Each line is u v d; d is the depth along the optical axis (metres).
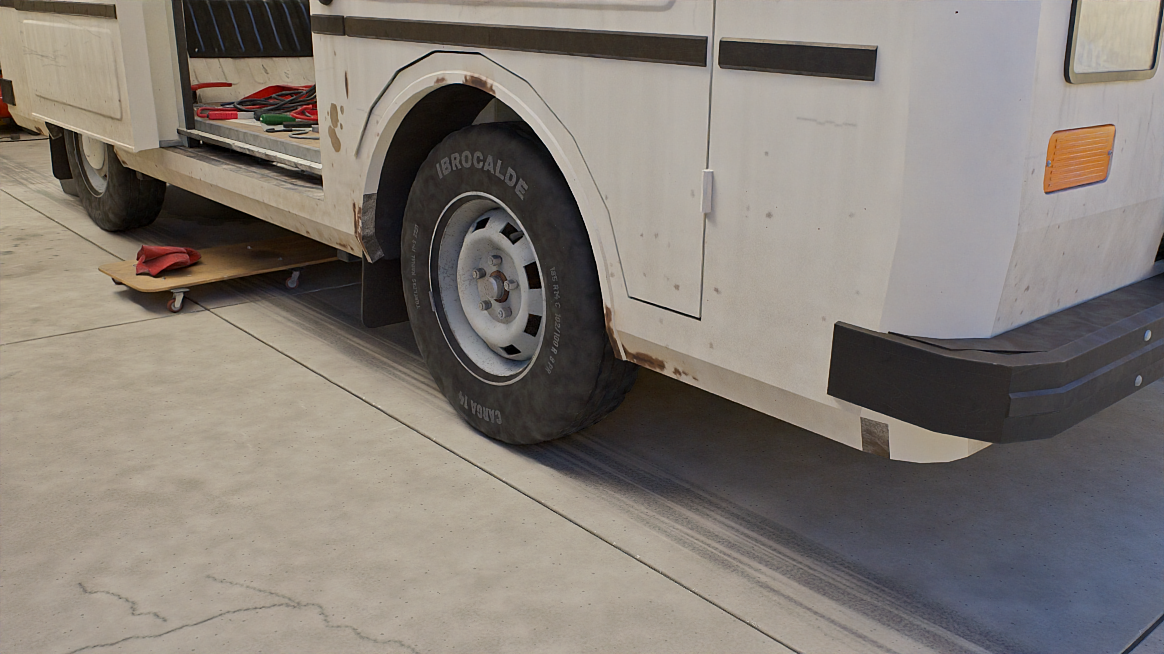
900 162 1.237
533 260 1.952
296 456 2.029
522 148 1.870
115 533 1.723
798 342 1.412
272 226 4.025
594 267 1.803
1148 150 1.469
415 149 2.238
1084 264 1.429
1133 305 1.449
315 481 1.927
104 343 2.644
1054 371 1.226
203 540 1.709
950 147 1.201
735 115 1.414
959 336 1.280
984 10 1.151
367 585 1.592
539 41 1.681
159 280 2.952
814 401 1.413
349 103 2.206
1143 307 1.440
